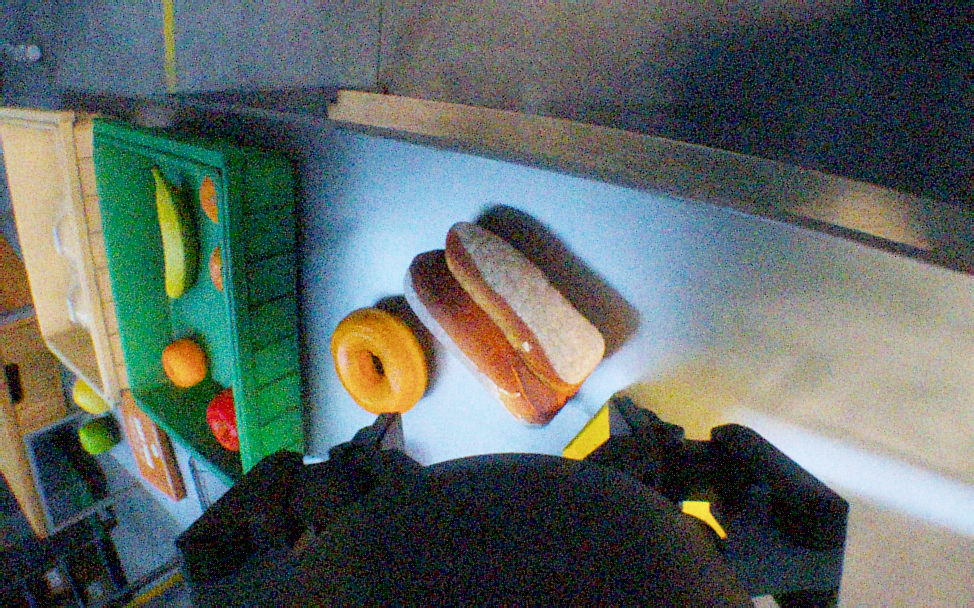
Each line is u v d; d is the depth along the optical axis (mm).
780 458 130
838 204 839
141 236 685
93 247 719
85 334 966
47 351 1458
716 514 150
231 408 615
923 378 283
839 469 325
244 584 109
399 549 59
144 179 663
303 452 661
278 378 590
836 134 955
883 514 315
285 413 612
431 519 64
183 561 108
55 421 1613
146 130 533
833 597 102
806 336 317
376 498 79
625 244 369
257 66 1821
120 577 5738
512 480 72
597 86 1199
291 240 546
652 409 393
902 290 278
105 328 760
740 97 1037
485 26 1306
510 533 58
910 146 886
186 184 641
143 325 726
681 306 359
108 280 749
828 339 310
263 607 109
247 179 484
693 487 153
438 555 56
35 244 891
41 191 875
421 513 67
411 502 71
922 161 881
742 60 1013
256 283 528
